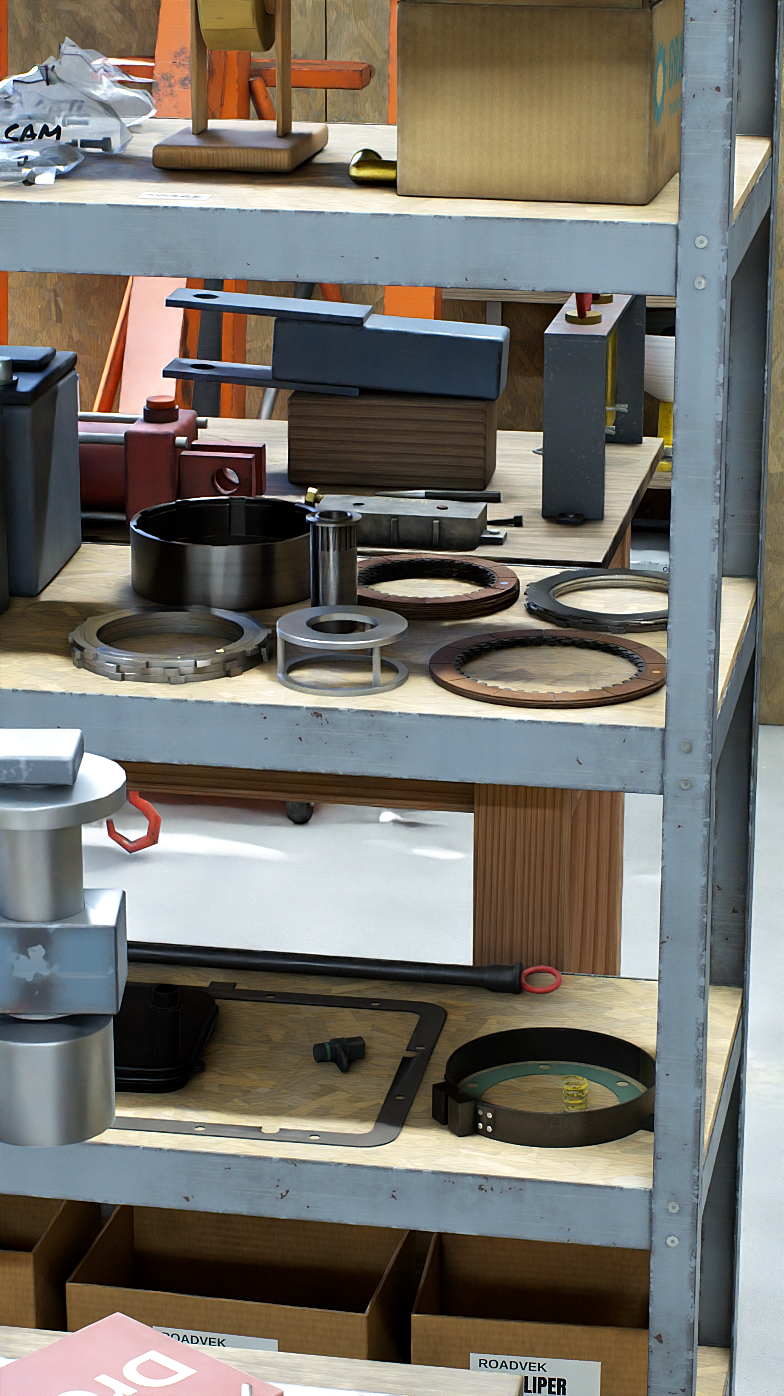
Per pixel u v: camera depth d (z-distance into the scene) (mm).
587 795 3740
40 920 919
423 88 2703
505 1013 3219
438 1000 3249
